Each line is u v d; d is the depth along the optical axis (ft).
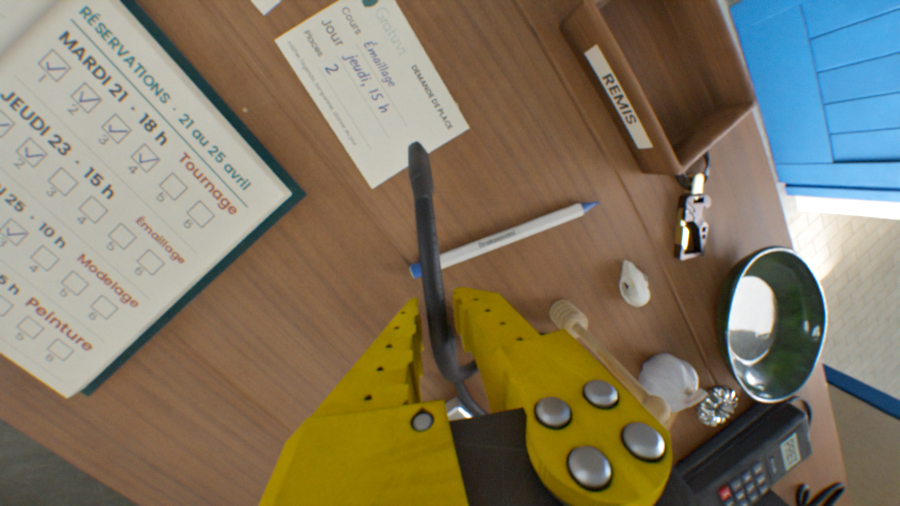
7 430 3.183
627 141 0.658
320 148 0.567
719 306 0.756
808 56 3.189
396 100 0.569
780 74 3.556
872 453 1.806
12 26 0.395
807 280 0.771
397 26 0.539
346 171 0.583
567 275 0.720
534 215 0.672
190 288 0.567
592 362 0.186
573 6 0.587
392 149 0.588
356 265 0.627
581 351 0.197
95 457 0.612
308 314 0.631
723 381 0.926
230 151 0.497
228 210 0.518
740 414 0.988
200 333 0.597
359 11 0.522
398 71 0.558
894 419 1.860
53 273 0.481
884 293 5.728
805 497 1.223
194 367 0.610
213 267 0.567
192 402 0.626
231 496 0.697
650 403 0.402
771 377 0.882
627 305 0.775
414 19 0.543
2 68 0.404
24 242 0.462
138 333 0.540
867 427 1.914
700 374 0.894
